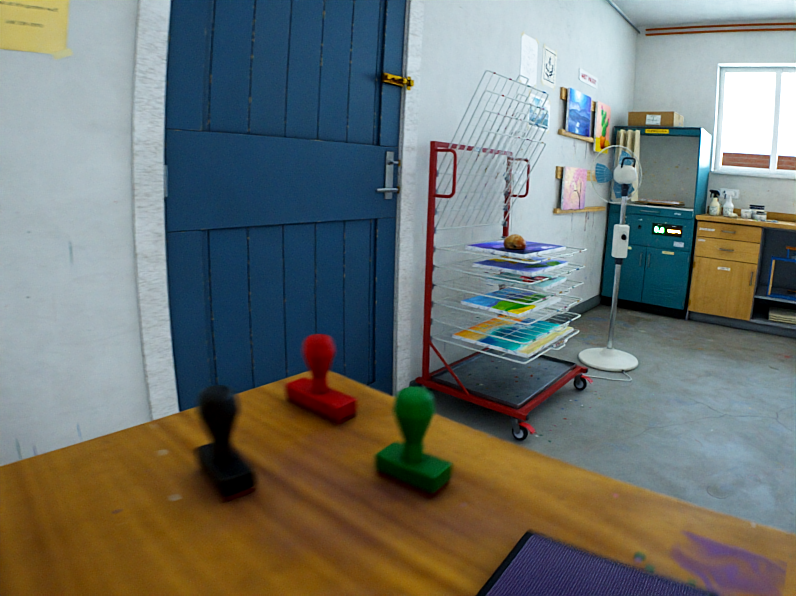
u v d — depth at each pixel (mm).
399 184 2116
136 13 1148
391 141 2043
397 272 2171
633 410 2333
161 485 283
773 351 3239
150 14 1165
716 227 3801
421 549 256
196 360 1441
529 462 352
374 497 301
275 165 1602
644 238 4148
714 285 3850
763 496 1600
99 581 197
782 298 3604
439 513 289
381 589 224
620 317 4044
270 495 291
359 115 1894
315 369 401
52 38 988
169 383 1354
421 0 2039
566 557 237
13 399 1005
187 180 1355
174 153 1310
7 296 984
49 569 196
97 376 1187
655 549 258
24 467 271
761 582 225
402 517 283
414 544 260
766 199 4064
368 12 1846
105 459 300
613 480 330
